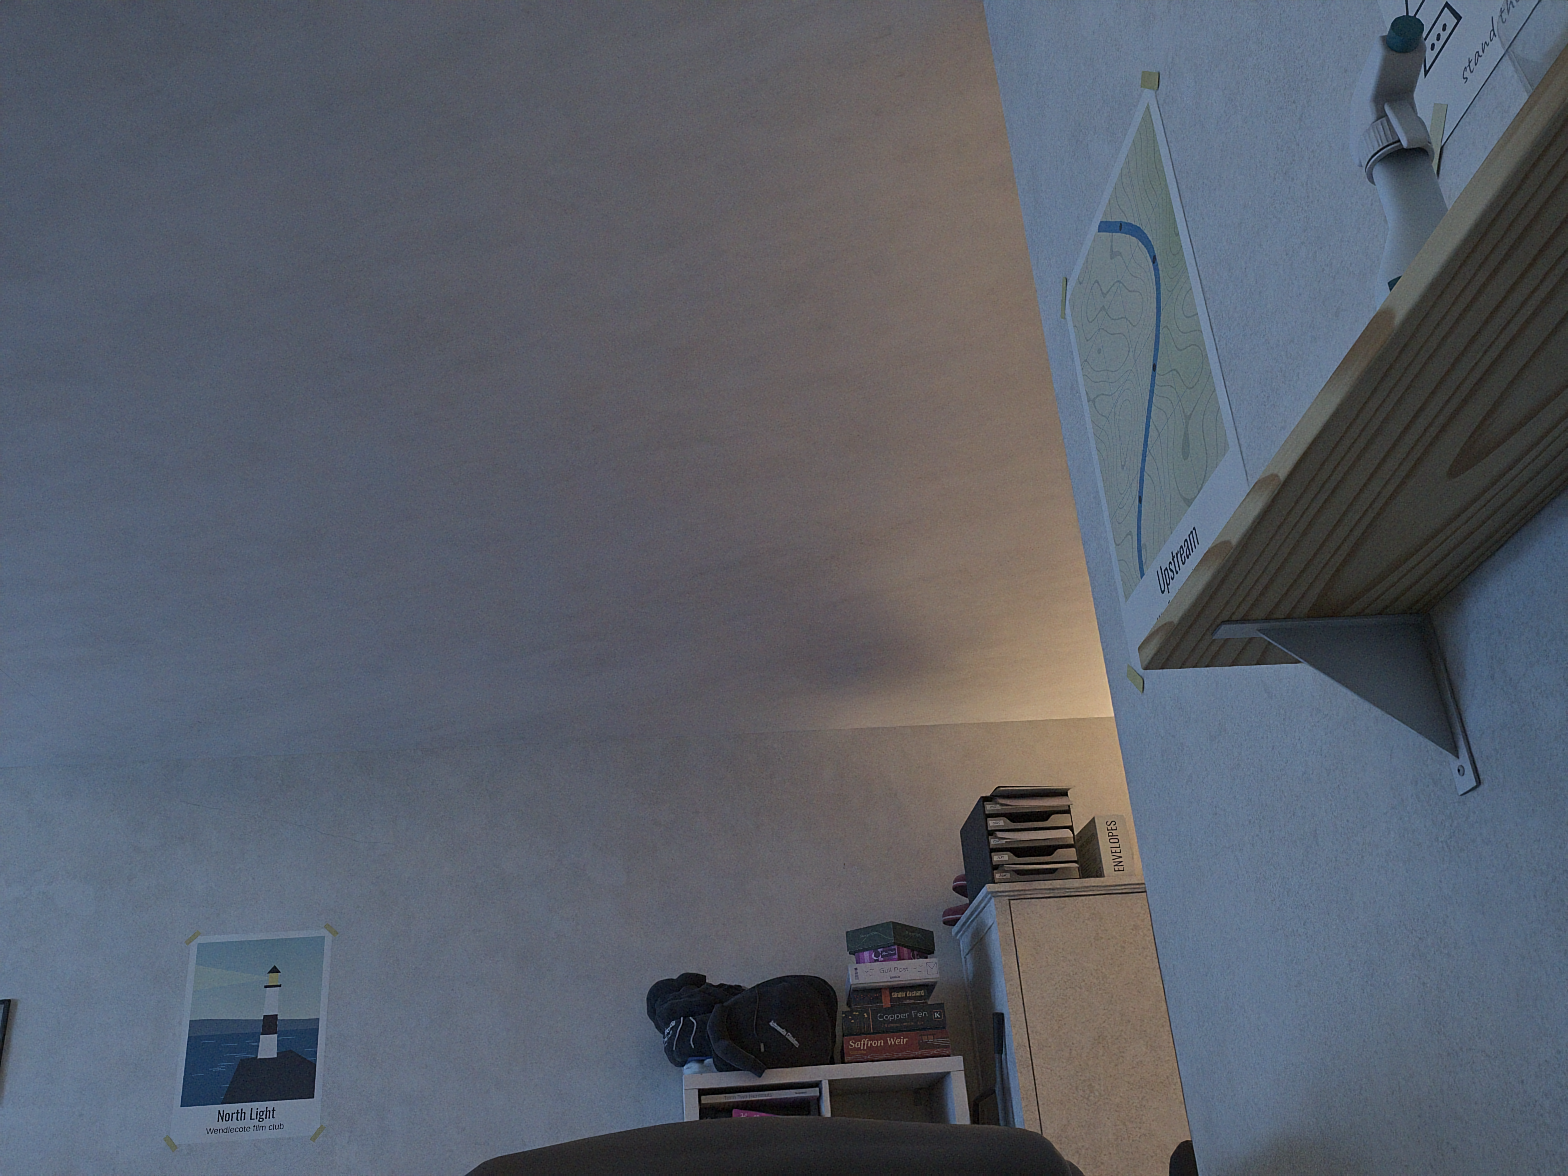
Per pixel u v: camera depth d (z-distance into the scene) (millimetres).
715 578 3698
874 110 2248
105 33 2009
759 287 2628
